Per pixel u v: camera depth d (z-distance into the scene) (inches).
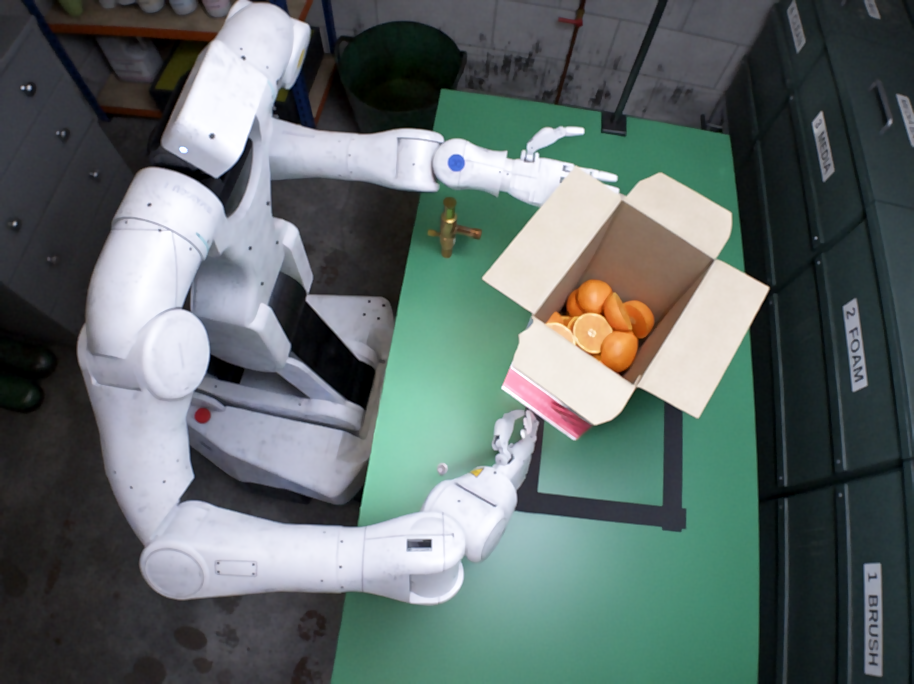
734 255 47.02
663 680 34.41
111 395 21.38
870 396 40.86
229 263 29.34
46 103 54.75
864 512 39.11
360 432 57.65
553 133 34.63
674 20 73.83
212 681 57.85
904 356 37.29
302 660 59.36
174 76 78.63
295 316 40.45
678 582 36.85
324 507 65.88
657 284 36.67
